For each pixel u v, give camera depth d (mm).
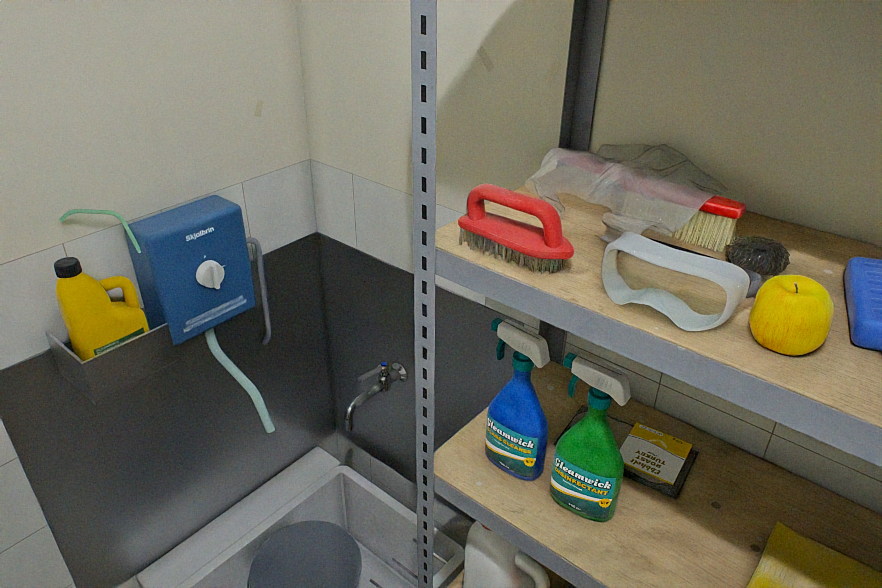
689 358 695
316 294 1821
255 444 1842
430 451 1077
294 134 1577
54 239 1234
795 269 837
